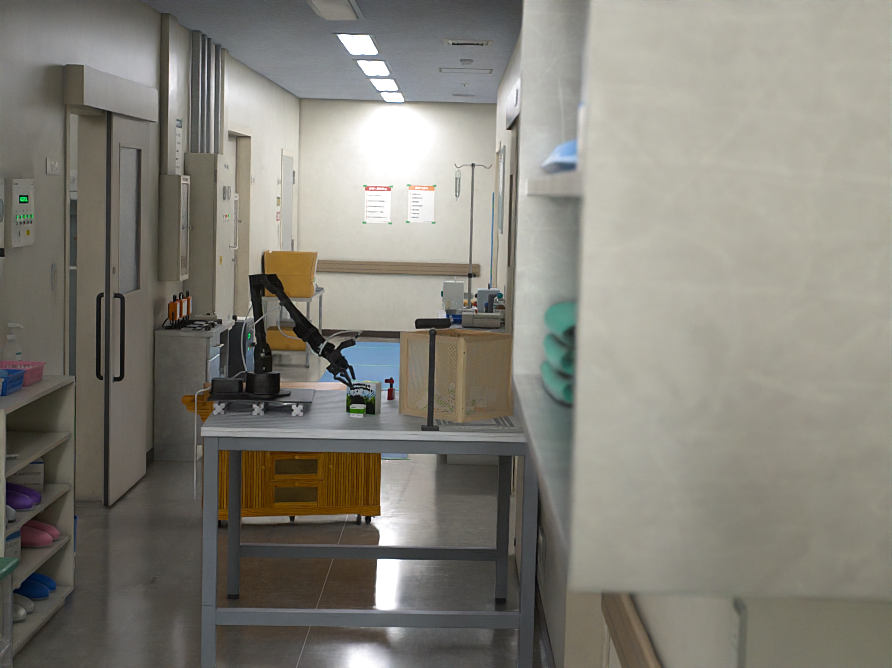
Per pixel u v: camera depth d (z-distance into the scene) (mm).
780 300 1021
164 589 6707
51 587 6279
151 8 9443
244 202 14133
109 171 8197
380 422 5687
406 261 18539
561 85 2079
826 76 1008
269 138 15549
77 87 7389
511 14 9331
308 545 6592
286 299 5953
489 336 5788
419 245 18523
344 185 18467
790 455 1029
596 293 1021
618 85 1009
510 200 9540
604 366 1025
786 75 1008
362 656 5818
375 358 16211
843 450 1029
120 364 8333
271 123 15681
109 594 6601
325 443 5497
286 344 15303
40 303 7086
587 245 1018
